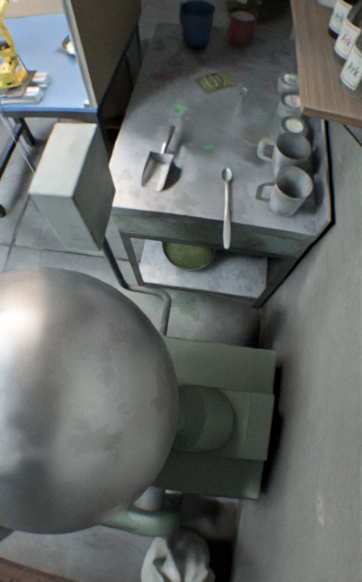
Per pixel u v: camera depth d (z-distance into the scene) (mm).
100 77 947
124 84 1841
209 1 1507
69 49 1049
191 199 964
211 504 1471
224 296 1767
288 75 1048
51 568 1360
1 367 471
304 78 554
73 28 712
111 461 509
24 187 1973
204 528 1436
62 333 525
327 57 577
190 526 1440
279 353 1267
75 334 534
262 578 867
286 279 1326
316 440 769
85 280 660
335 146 902
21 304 541
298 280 1158
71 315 554
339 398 695
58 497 472
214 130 1040
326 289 881
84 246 776
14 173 2007
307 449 811
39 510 471
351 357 675
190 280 1610
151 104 1076
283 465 966
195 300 1761
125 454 526
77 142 605
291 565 700
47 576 1312
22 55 1097
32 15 1189
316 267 985
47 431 461
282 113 1035
